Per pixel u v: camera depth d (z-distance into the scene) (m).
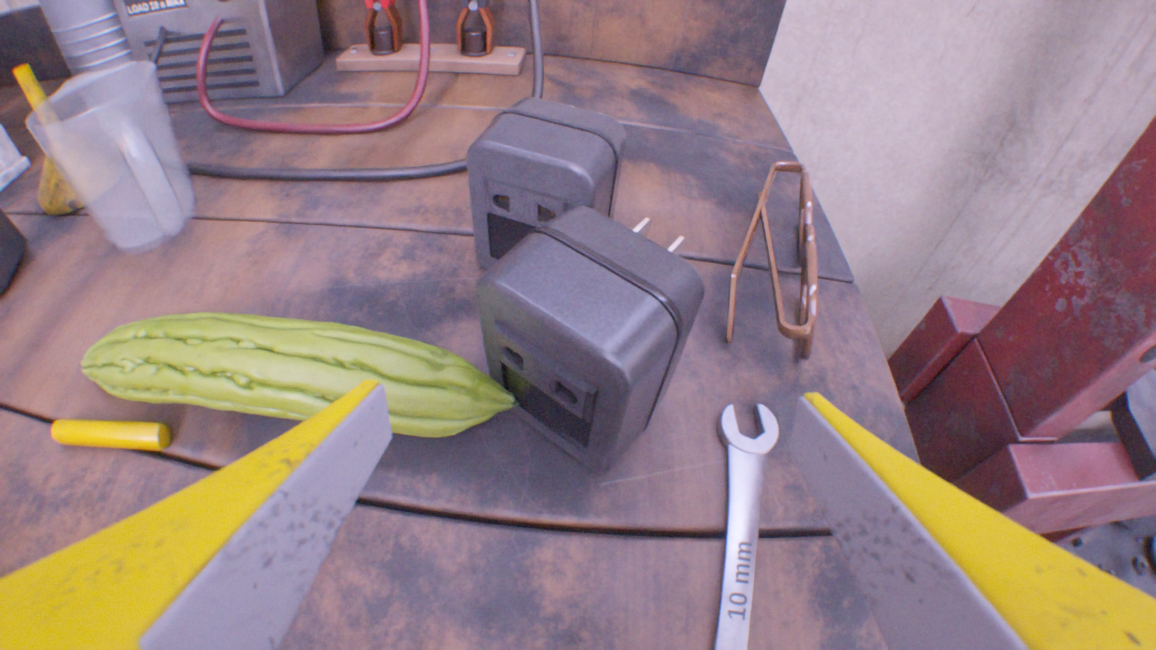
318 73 0.357
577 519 0.157
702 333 0.214
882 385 0.206
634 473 0.169
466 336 0.199
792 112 0.469
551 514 0.157
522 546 0.148
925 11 0.363
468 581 0.139
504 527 0.152
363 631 0.123
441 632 0.127
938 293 0.654
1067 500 0.239
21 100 0.335
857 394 0.201
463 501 0.155
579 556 0.148
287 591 0.054
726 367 0.203
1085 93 0.382
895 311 0.691
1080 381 0.212
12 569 0.103
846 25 0.389
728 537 0.153
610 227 0.140
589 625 0.134
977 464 0.290
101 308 0.181
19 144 0.275
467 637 0.127
